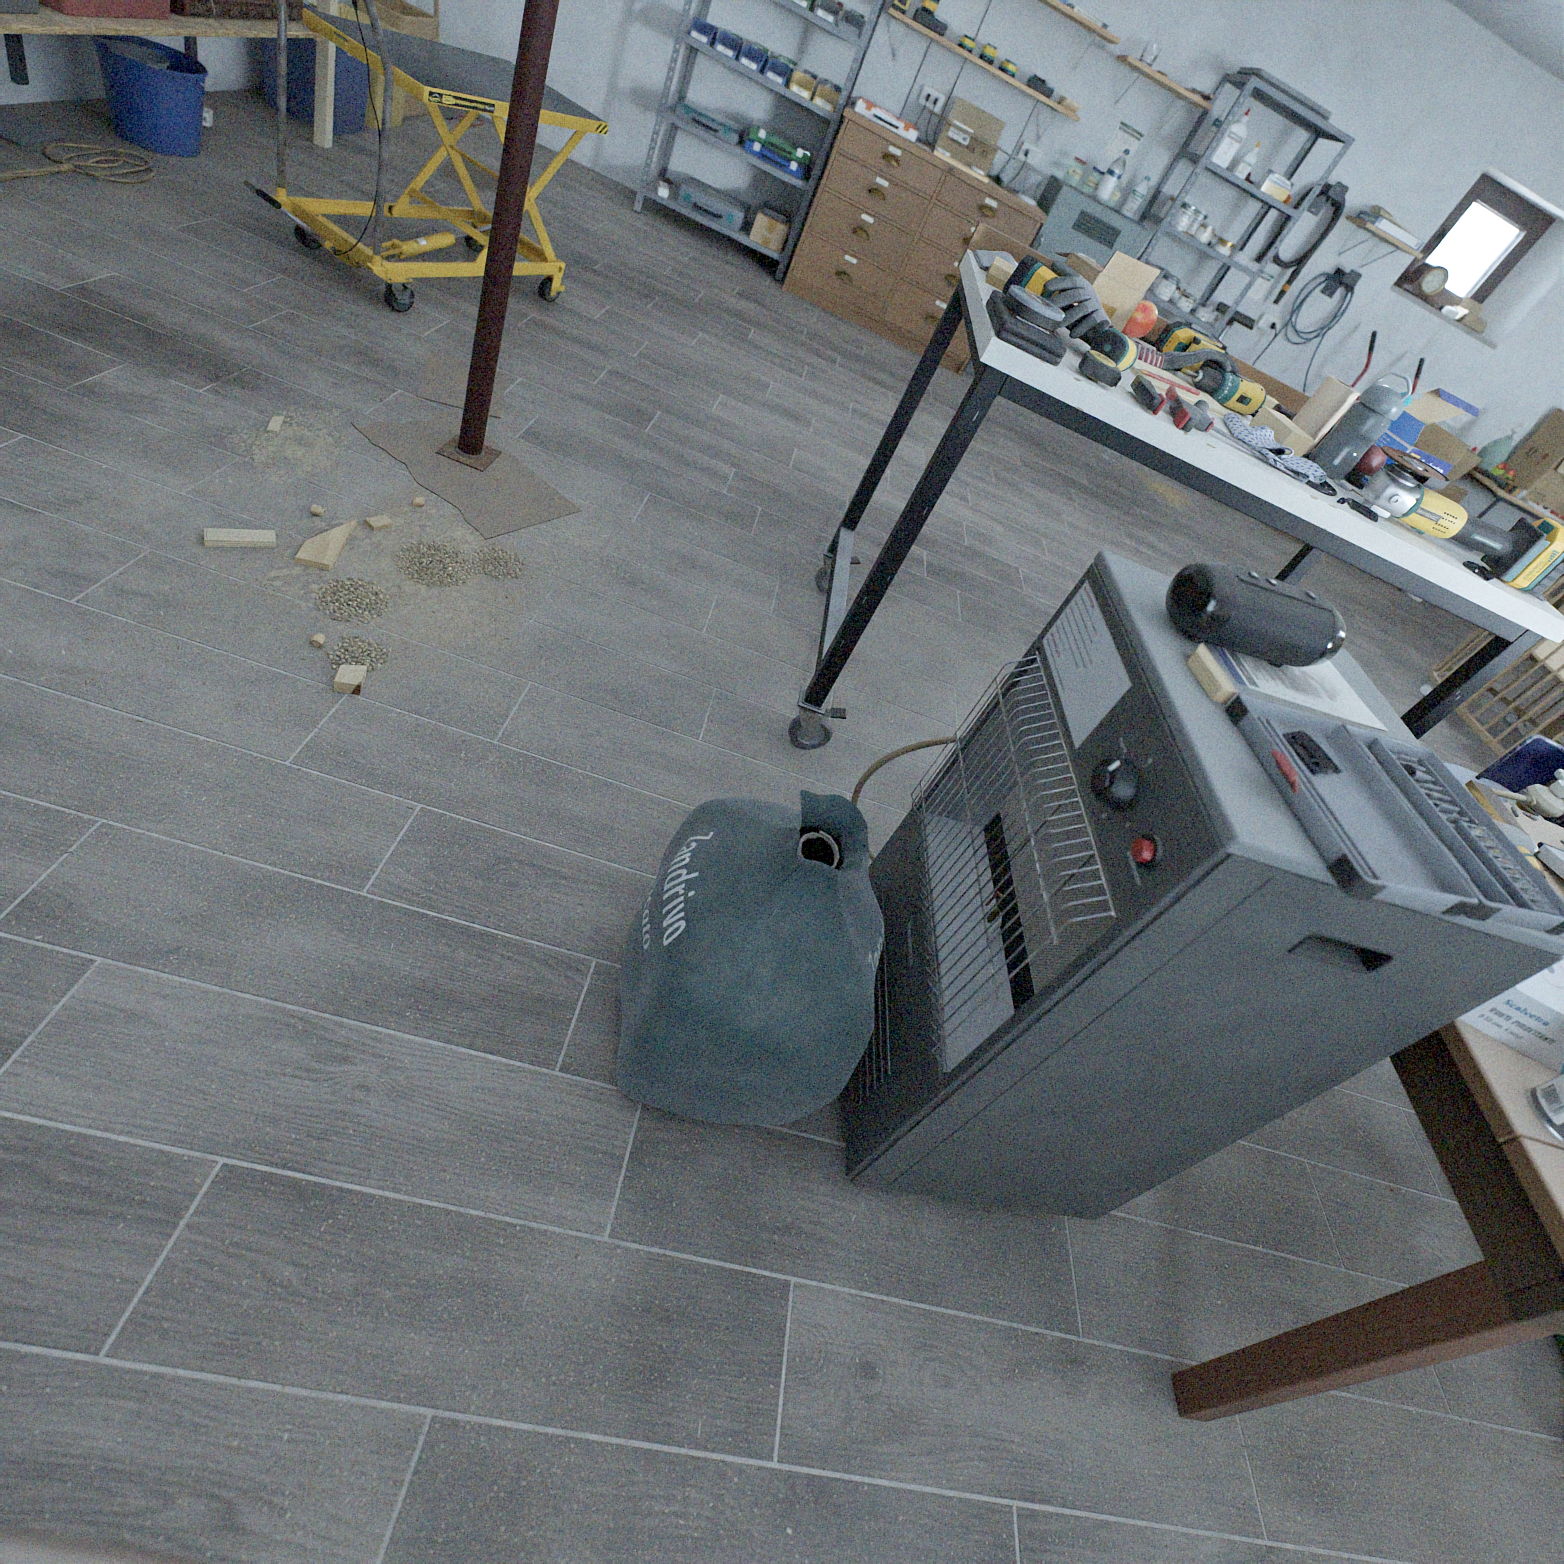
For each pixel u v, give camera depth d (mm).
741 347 3473
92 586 1370
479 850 1312
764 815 1146
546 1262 967
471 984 1159
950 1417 1021
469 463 2050
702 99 4325
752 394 3149
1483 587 1439
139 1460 743
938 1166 1091
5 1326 767
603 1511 839
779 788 1687
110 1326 793
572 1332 931
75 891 1043
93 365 1757
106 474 1555
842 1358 1019
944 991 972
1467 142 4263
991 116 4208
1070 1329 1155
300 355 2100
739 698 1838
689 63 4221
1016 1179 1124
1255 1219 1410
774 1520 887
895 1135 1035
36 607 1301
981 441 3892
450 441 2084
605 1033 1186
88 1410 751
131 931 1036
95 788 1142
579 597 1863
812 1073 1041
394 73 2135
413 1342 872
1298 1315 1314
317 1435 797
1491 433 5176
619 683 1716
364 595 1592
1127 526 3871
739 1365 972
